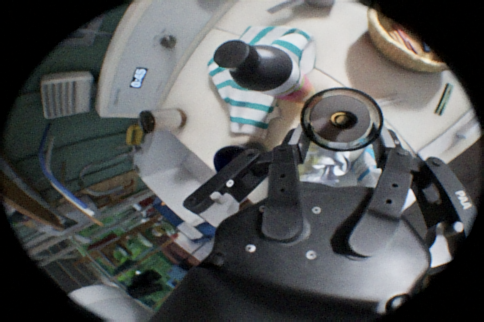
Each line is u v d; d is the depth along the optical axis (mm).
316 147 258
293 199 54
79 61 201
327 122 93
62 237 692
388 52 107
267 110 272
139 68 261
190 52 281
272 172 69
